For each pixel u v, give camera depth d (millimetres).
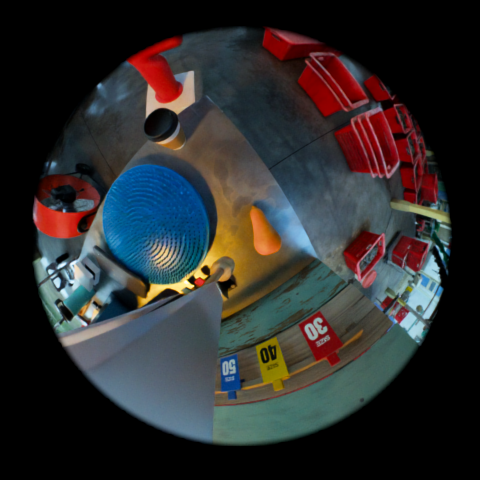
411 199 1153
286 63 623
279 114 869
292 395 132
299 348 216
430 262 2486
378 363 85
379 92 540
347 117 873
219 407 157
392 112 603
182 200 257
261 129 913
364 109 810
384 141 647
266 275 391
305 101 818
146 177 229
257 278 390
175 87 276
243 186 299
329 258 1447
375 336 127
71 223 467
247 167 285
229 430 93
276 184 305
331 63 406
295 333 252
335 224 1296
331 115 873
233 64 621
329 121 899
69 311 179
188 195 259
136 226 240
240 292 402
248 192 305
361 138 691
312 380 140
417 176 998
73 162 653
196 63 569
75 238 952
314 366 163
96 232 278
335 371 138
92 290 322
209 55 538
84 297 270
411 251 1126
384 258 1626
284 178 1079
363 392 62
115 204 229
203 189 290
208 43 445
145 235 253
